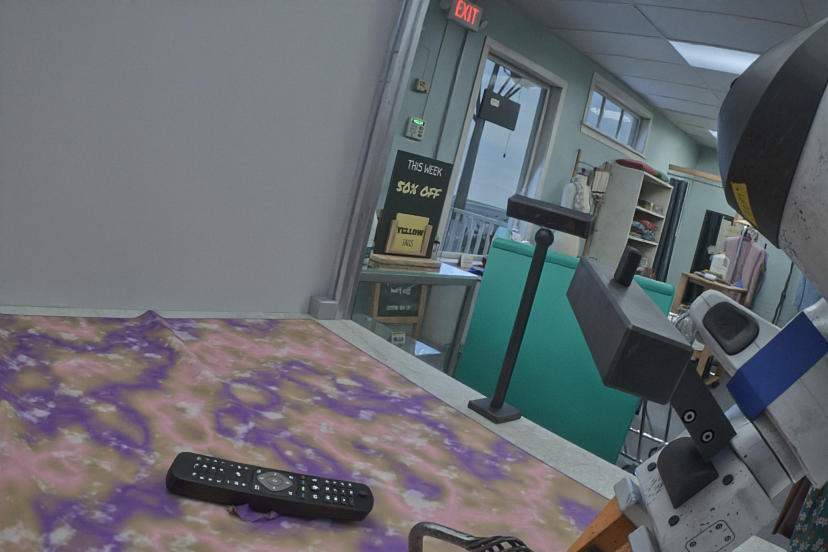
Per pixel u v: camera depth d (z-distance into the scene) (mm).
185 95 841
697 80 4606
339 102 1045
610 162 5933
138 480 463
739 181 222
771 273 5532
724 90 4584
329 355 936
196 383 693
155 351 753
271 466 564
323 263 1133
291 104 979
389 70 1066
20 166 685
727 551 254
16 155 676
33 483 388
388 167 3860
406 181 1587
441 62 3892
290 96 973
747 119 206
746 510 247
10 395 493
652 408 4073
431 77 3873
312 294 1137
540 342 2074
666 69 4630
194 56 828
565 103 5058
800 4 2344
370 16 1027
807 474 254
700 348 4514
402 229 1627
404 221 1624
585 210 5095
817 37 190
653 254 6473
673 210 7121
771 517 247
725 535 252
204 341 844
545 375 2088
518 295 2061
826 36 189
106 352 697
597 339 241
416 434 730
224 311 1011
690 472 269
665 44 3962
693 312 300
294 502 481
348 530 491
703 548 255
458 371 2132
